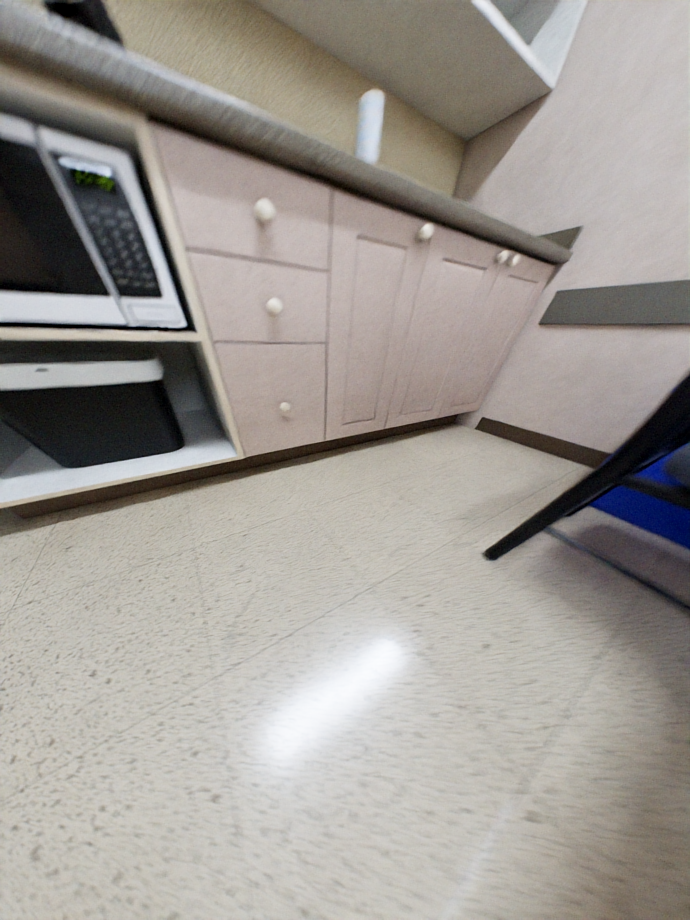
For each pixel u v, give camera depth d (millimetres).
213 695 343
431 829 256
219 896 223
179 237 394
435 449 1102
